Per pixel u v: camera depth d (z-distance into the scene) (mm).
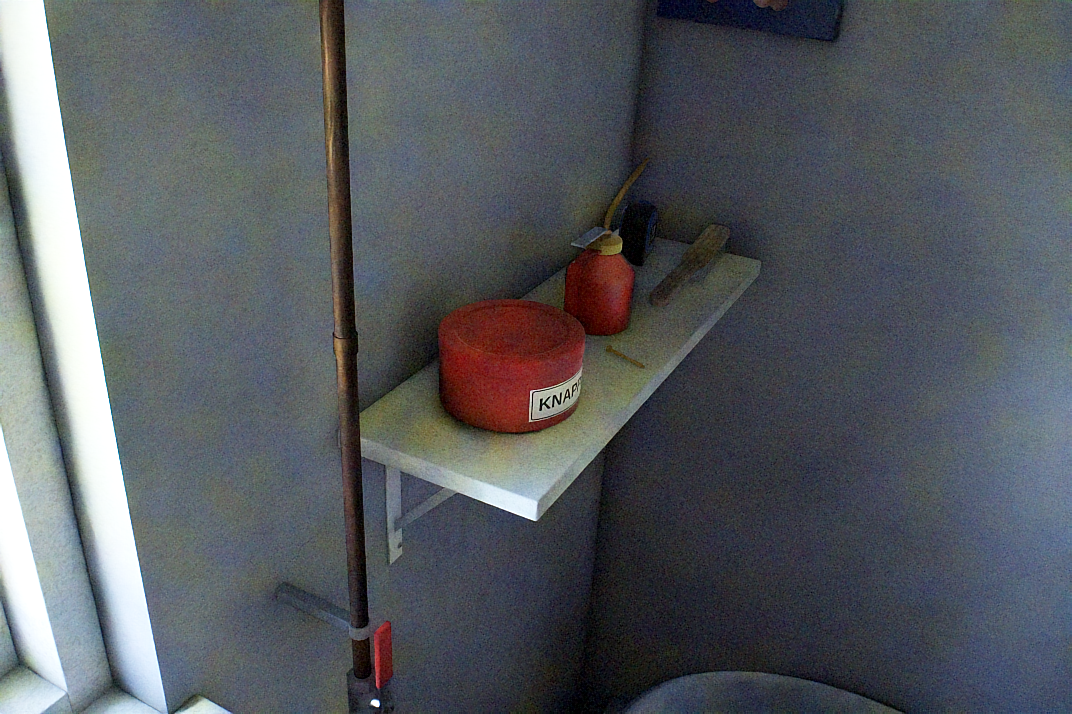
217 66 632
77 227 570
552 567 1458
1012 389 1192
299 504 843
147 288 629
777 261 1276
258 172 693
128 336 626
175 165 623
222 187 665
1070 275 1109
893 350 1247
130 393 640
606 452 1532
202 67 621
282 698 897
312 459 843
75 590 719
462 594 1195
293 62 694
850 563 1399
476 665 1294
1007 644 1329
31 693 733
